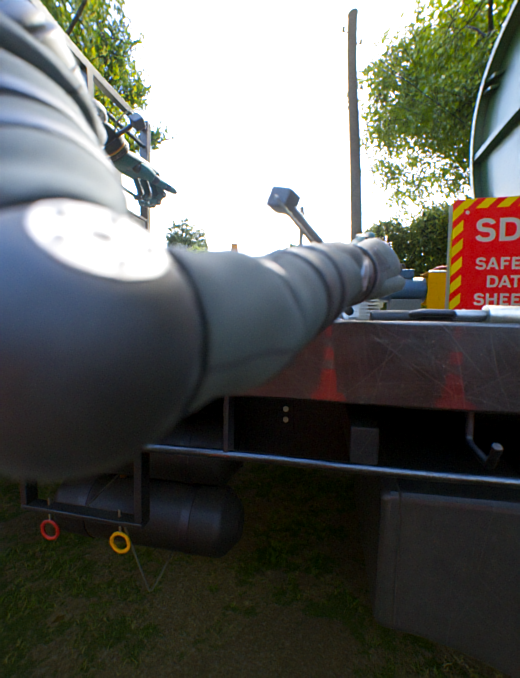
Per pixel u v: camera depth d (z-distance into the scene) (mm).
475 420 1189
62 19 7222
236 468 1085
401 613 670
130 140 7106
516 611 631
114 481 1193
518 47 2254
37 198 98
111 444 90
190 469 1052
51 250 78
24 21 230
